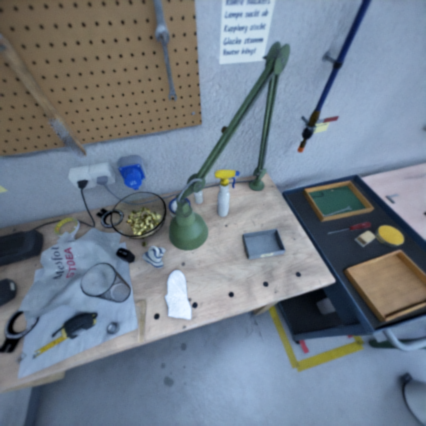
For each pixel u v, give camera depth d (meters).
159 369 1.235
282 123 0.735
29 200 0.711
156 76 0.492
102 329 0.569
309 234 0.805
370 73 0.671
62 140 0.555
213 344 1.305
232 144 0.752
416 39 0.624
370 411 1.127
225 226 0.764
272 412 1.123
